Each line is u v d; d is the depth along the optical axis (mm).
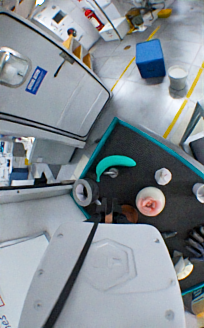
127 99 1413
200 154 694
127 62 1406
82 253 53
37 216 324
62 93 1052
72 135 1591
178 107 990
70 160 2079
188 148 834
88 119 1597
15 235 215
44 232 279
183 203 249
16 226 241
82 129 1651
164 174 259
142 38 1179
